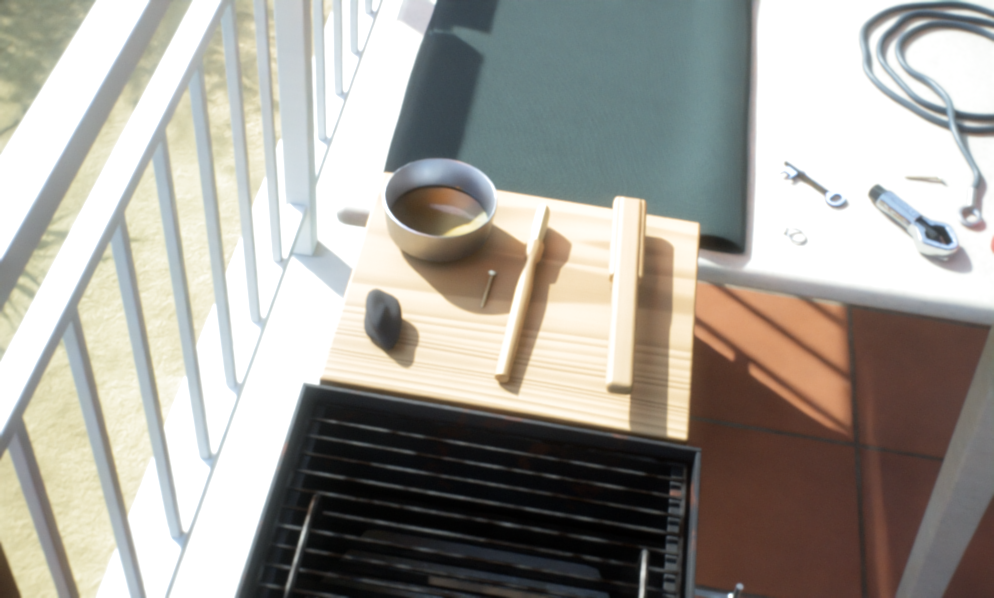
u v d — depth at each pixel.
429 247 1.099
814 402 2.090
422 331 1.075
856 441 2.044
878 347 2.182
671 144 1.370
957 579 1.889
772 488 1.969
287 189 1.903
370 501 0.969
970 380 2.151
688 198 1.300
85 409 1.156
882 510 1.959
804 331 2.192
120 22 1.061
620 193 1.312
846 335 2.194
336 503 1.123
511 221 1.173
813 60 1.504
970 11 1.602
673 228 1.186
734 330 2.179
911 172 1.385
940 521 1.608
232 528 1.669
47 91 0.996
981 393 1.463
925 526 1.663
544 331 1.087
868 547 1.913
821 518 1.940
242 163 1.548
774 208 1.327
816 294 1.271
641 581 0.903
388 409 1.029
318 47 1.890
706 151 1.347
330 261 1.999
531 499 1.092
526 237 1.161
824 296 1.272
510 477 1.073
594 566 1.061
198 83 1.315
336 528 1.135
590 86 1.425
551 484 1.072
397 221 1.096
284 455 0.976
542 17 1.503
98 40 1.043
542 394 1.042
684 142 1.370
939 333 2.217
